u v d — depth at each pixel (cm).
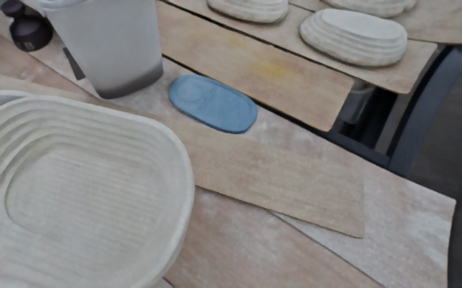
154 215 35.9
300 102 56.3
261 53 64.8
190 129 54.2
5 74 67.6
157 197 37.1
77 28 43.0
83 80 65.2
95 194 38.1
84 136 39.4
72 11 40.2
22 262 28.5
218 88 60.4
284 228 45.5
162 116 56.2
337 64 62.5
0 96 38.4
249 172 49.1
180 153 30.7
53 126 40.1
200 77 61.9
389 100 70.1
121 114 34.2
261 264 42.9
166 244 26.7
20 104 37.4
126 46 50.1
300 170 49.1
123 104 60.8
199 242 45.1
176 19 73.9
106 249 34.2
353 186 47.5
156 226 34.9
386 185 48.3
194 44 68.3
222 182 48.3
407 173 49.3
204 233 45.7
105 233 35.3
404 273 42.1
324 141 53.4
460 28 65.2
